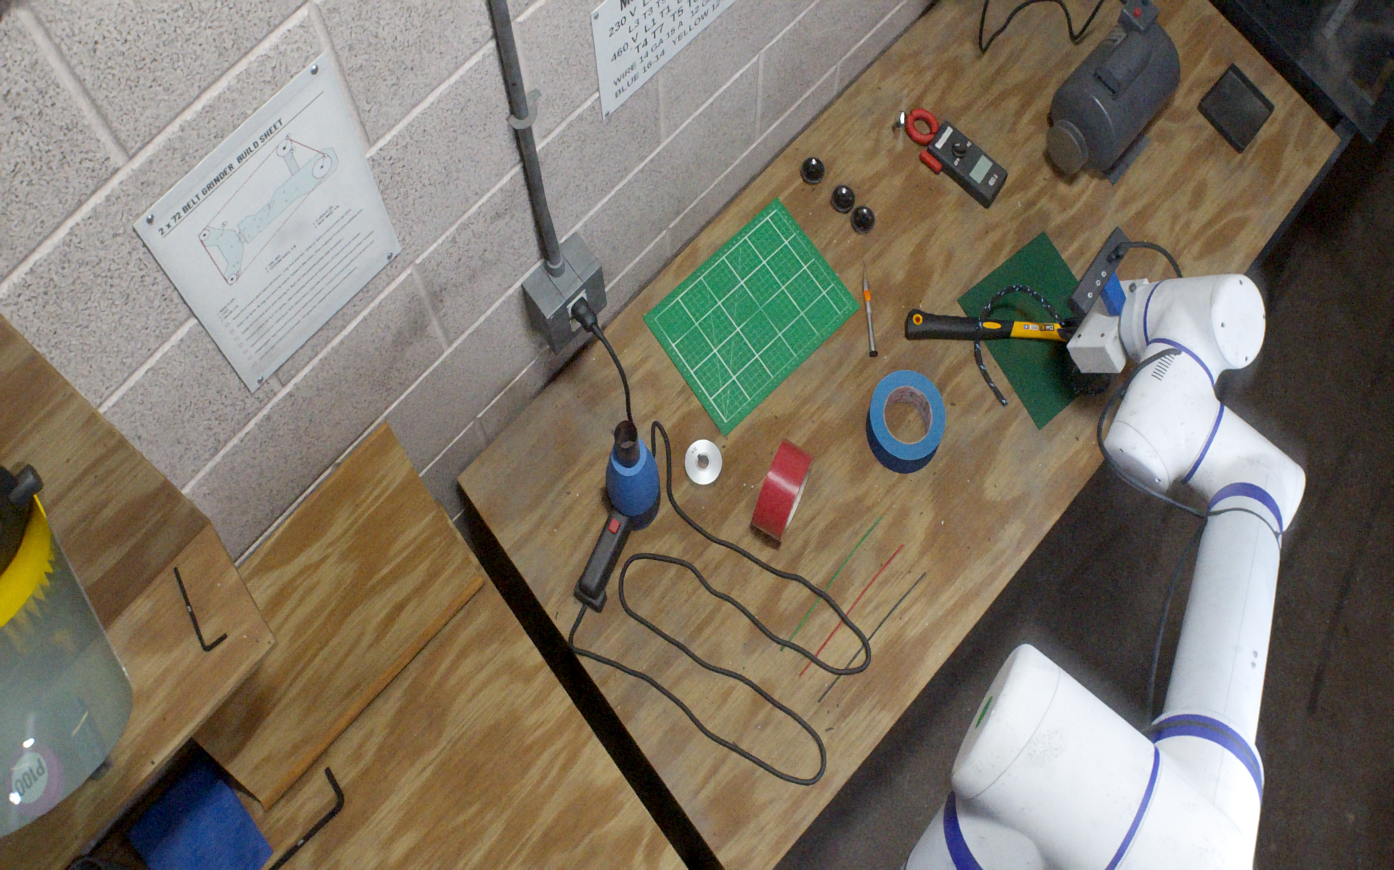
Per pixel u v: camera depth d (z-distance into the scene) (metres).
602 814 1.597
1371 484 2.685
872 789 2.475
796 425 1.783
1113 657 2.560
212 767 1.603
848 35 1.872
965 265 1.870
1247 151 1.943
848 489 1.749
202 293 1.073
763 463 1.763
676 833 2.450
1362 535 2.642
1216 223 1.896
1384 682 2.524
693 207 1.836
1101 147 1.823
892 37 2.020
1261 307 1.362
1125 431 1.367
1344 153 2.999
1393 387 2.769
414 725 1.638
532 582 1.706
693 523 1.727
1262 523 1.238
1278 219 1.899
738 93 1.703
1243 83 1.986
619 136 1.518
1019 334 1.807
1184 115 1.967
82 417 1.027
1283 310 2.841
